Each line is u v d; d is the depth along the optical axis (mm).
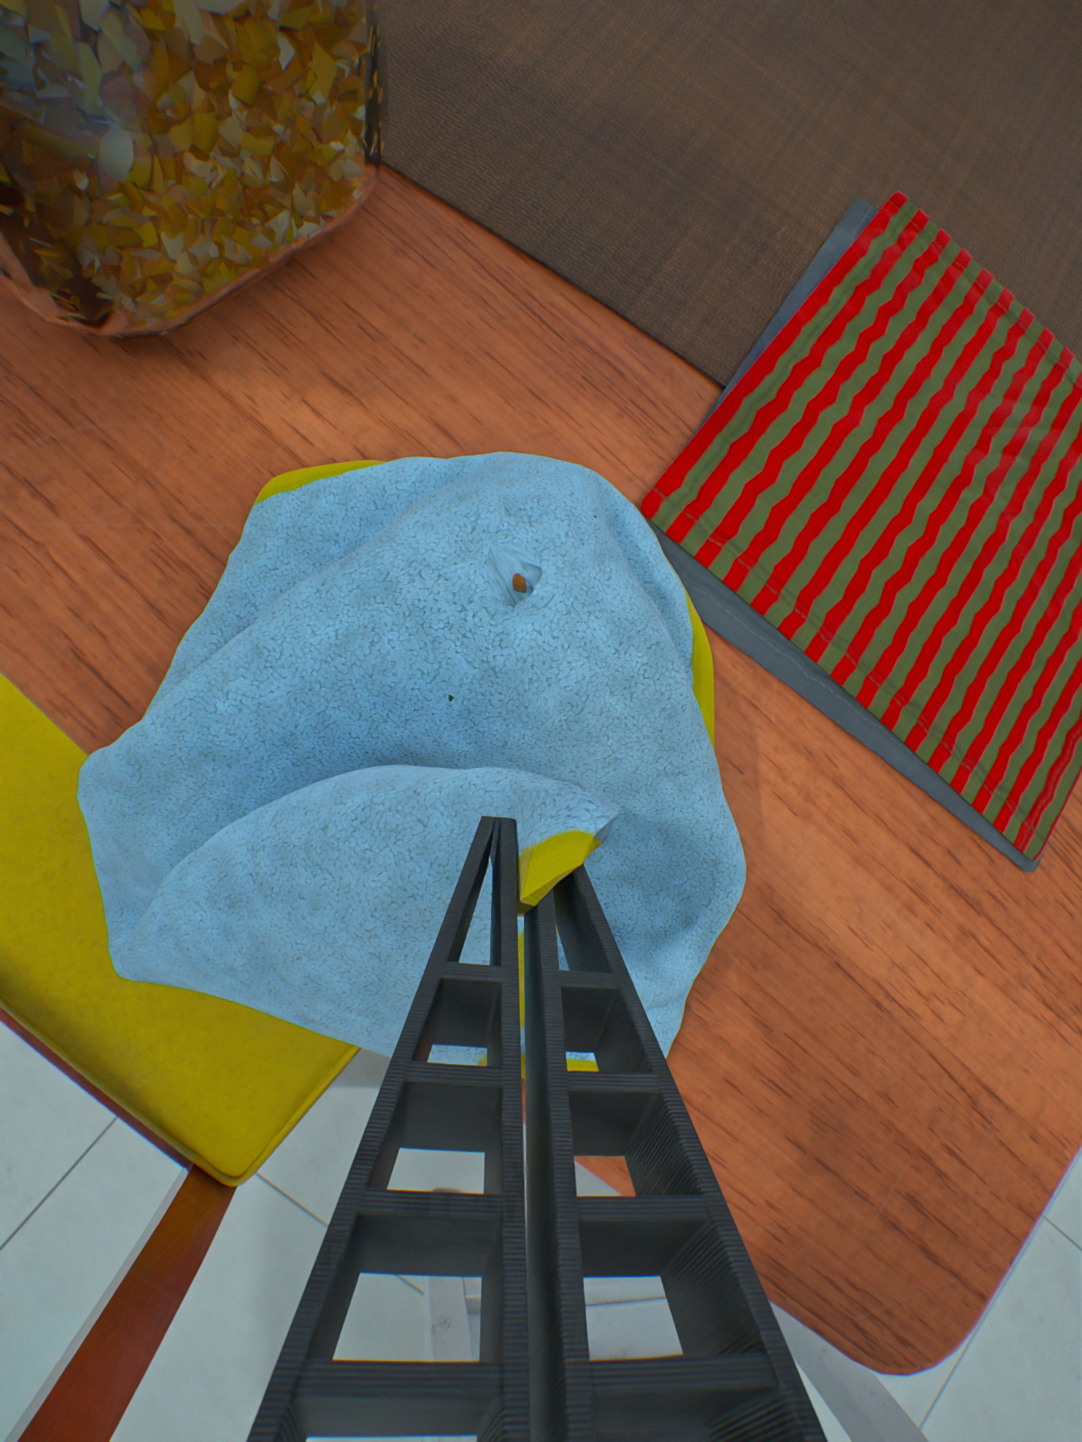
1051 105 249
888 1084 196
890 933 201
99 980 416
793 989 193
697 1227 55
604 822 88
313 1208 838
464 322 194
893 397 215
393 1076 60
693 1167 57
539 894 80
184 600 173
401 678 139
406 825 106
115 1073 417
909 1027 199
